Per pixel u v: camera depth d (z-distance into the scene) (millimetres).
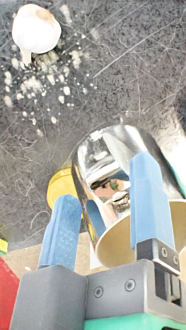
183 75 318
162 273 95
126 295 82
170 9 284
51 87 324
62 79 320
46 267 94
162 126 346
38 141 354
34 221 411
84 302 89
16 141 354
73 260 148
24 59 293
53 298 81
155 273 99
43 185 383
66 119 342
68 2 281
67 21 290
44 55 307
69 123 344
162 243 100
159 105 334
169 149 360
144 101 332
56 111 337
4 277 1936
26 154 362
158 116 341
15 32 247
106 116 340
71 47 304
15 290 2007
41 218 409
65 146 357
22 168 371
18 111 336
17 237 426
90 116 340
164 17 288
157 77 319
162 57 309
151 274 85
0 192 388
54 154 362
